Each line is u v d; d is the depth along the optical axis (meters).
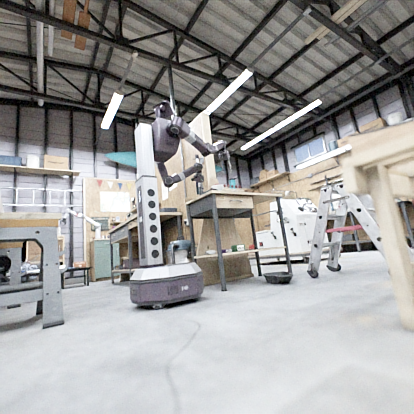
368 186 0.900
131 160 6.388
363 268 2.474
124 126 6.879
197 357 0.765
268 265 4.373
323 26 3.656
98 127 6.477
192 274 1.681
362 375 0.563
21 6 2.898
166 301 1.557
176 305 1.640
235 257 2.788
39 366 0.837
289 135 6.897
